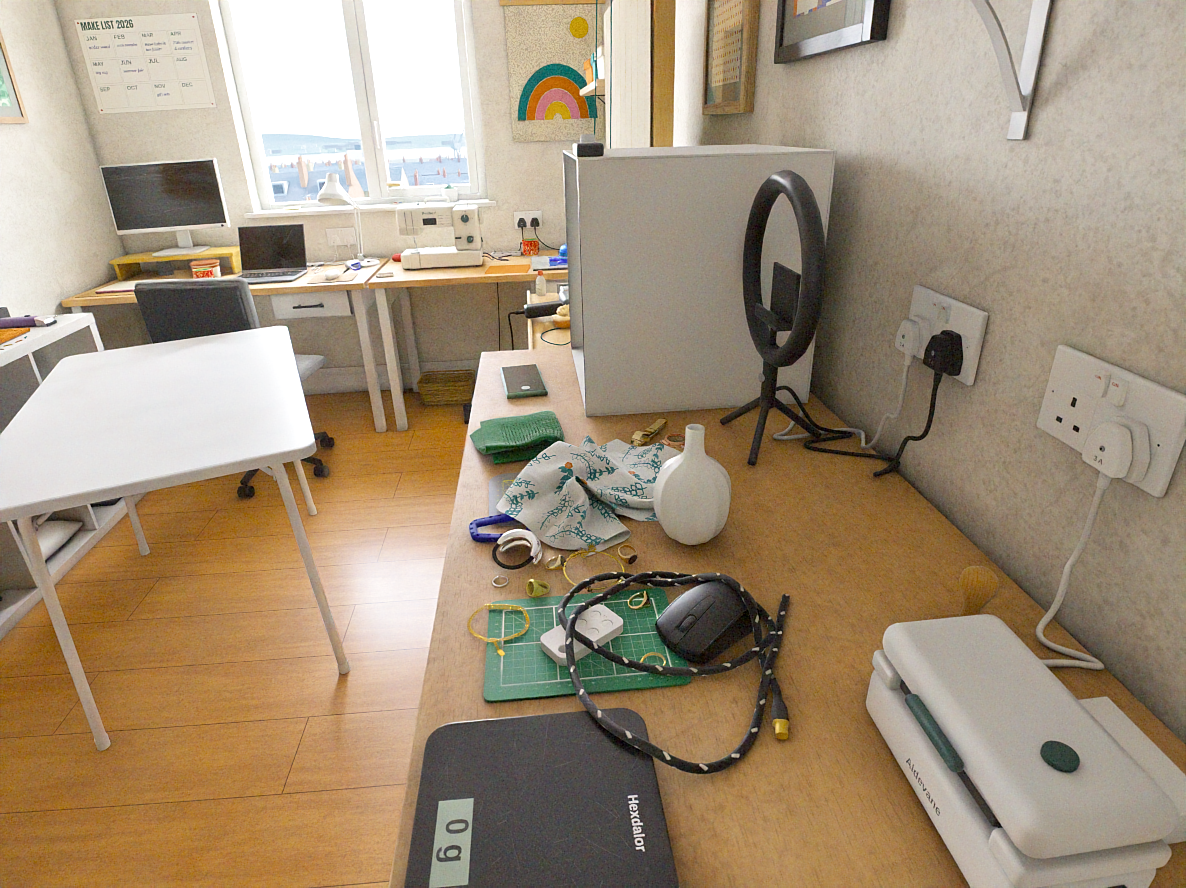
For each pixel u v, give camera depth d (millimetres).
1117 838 349
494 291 3659
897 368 925
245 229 3168
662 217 984
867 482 882
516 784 468
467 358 3805
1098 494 565
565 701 561
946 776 429
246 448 1450
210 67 3088
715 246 1009
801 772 491
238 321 2386
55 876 1311
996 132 693
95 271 3144
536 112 3284
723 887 418
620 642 619
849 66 996
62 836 1391
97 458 1426
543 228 3541
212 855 1352
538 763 483
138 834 1395
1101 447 547
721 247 1011
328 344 3698
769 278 1037
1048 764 378
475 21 3112
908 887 412
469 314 3700
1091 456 559
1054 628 619
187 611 2073
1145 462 527
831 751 507
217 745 1607
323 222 3428
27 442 1516
